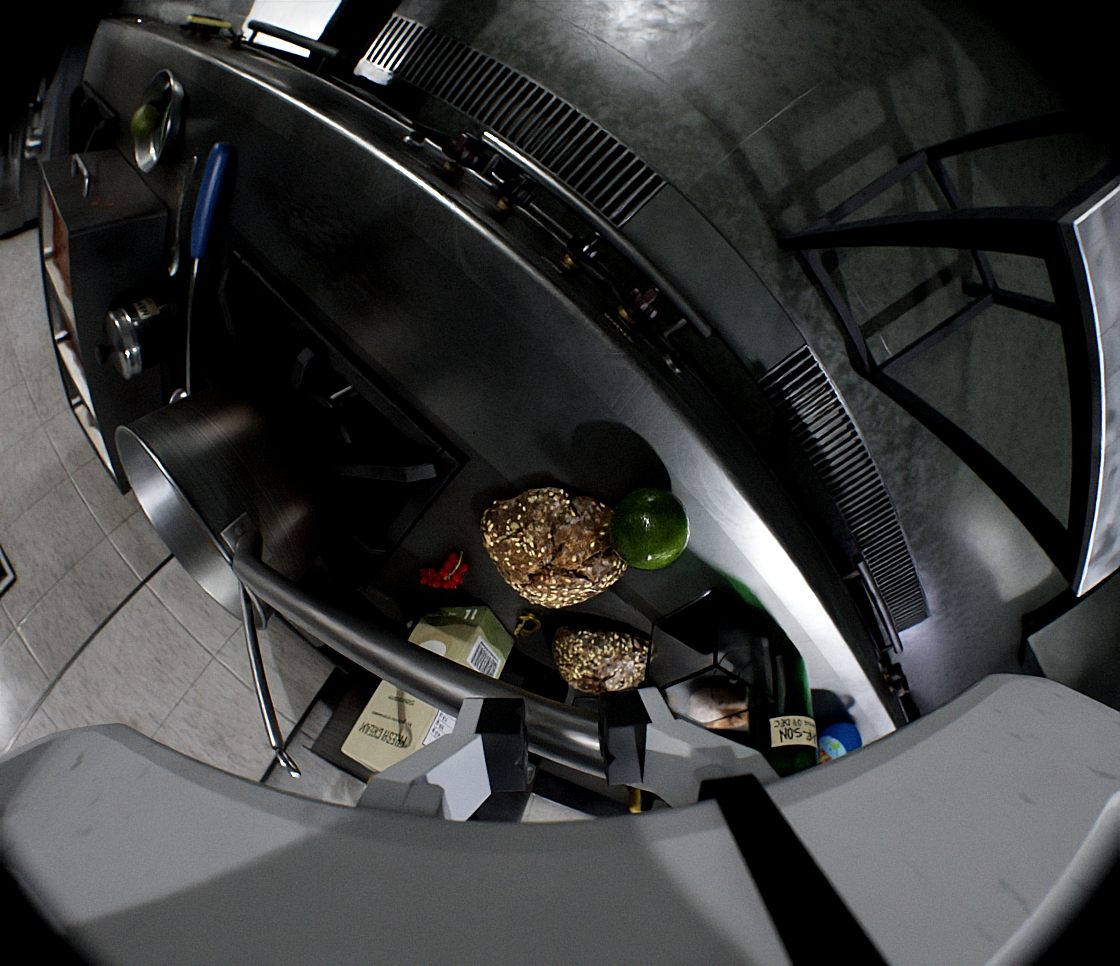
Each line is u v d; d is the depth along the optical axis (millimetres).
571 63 523
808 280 704
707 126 559
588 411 231
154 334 239
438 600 412
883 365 654
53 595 284
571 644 344
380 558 381
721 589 286
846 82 359
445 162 284
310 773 521
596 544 260
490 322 213
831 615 272
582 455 251
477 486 293
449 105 636
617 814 874
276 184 175
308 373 243
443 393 252
